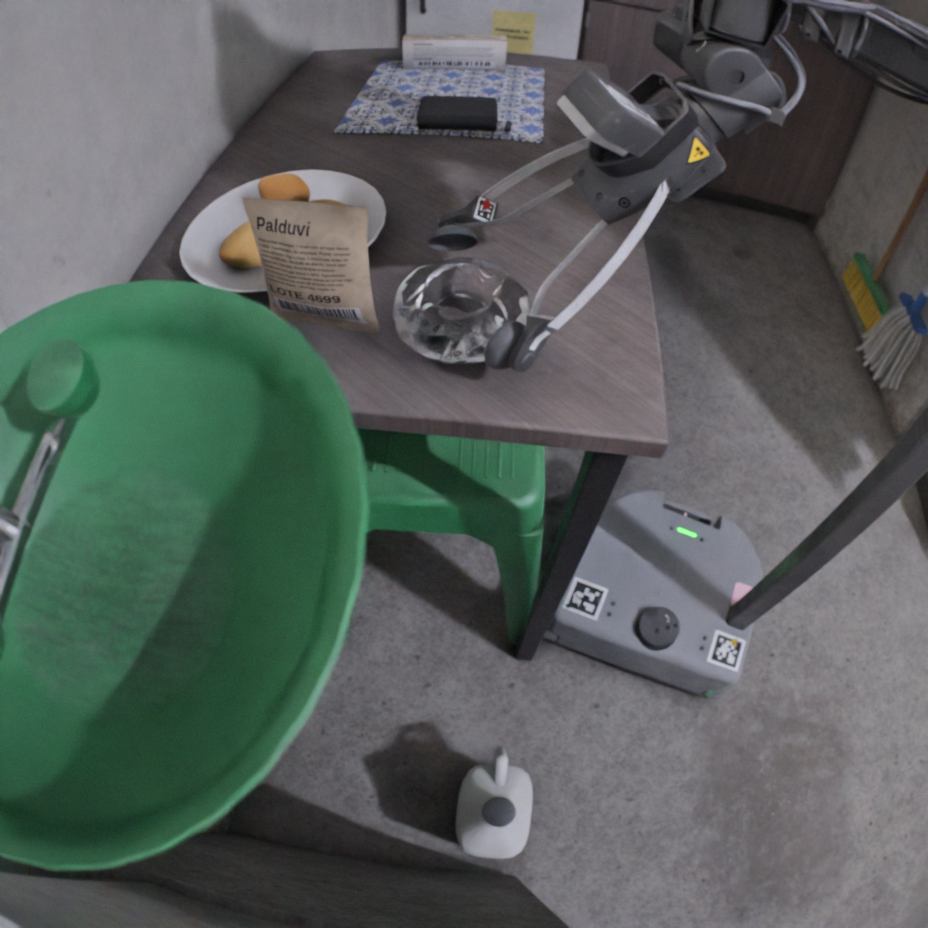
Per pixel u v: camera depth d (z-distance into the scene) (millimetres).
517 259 564
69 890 252
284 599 242
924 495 1292
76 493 296
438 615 1148
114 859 143
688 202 1909
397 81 794
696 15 298
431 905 530
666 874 887
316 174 613
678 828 935
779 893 845
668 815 949
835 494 1313
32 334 268
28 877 234
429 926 421
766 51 316
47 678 243
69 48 335
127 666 258
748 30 267
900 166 1279
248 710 211
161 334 289
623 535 1068
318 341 502
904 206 1296
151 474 304
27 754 197
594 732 1036
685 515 1144
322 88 790
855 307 1635
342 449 230
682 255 1736
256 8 642
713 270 1711
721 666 944
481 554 1217
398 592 1169
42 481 237
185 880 397
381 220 561
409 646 1115
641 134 311
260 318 265
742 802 954
